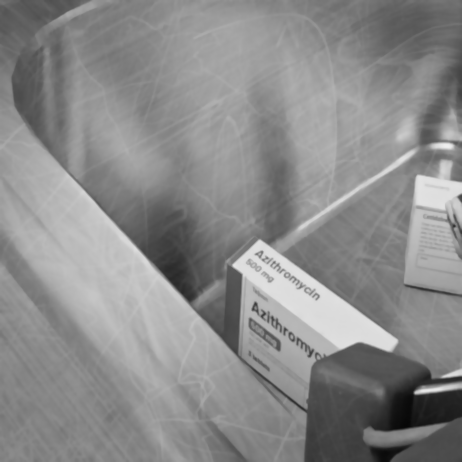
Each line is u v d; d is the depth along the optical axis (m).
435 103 0.678
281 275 0.535
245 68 0.554
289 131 0.595
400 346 0.572
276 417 0.324
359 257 0.617
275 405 0.327
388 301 0.595
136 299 0.353
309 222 0.632
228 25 0.535
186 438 0.314
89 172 0.502
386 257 0.619
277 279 0.533
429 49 0.661
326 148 0.624
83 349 0.336
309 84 0.594
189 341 0.342
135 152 0.518
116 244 0.370
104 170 0.508
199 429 0.317
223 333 0.561
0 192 0.382
